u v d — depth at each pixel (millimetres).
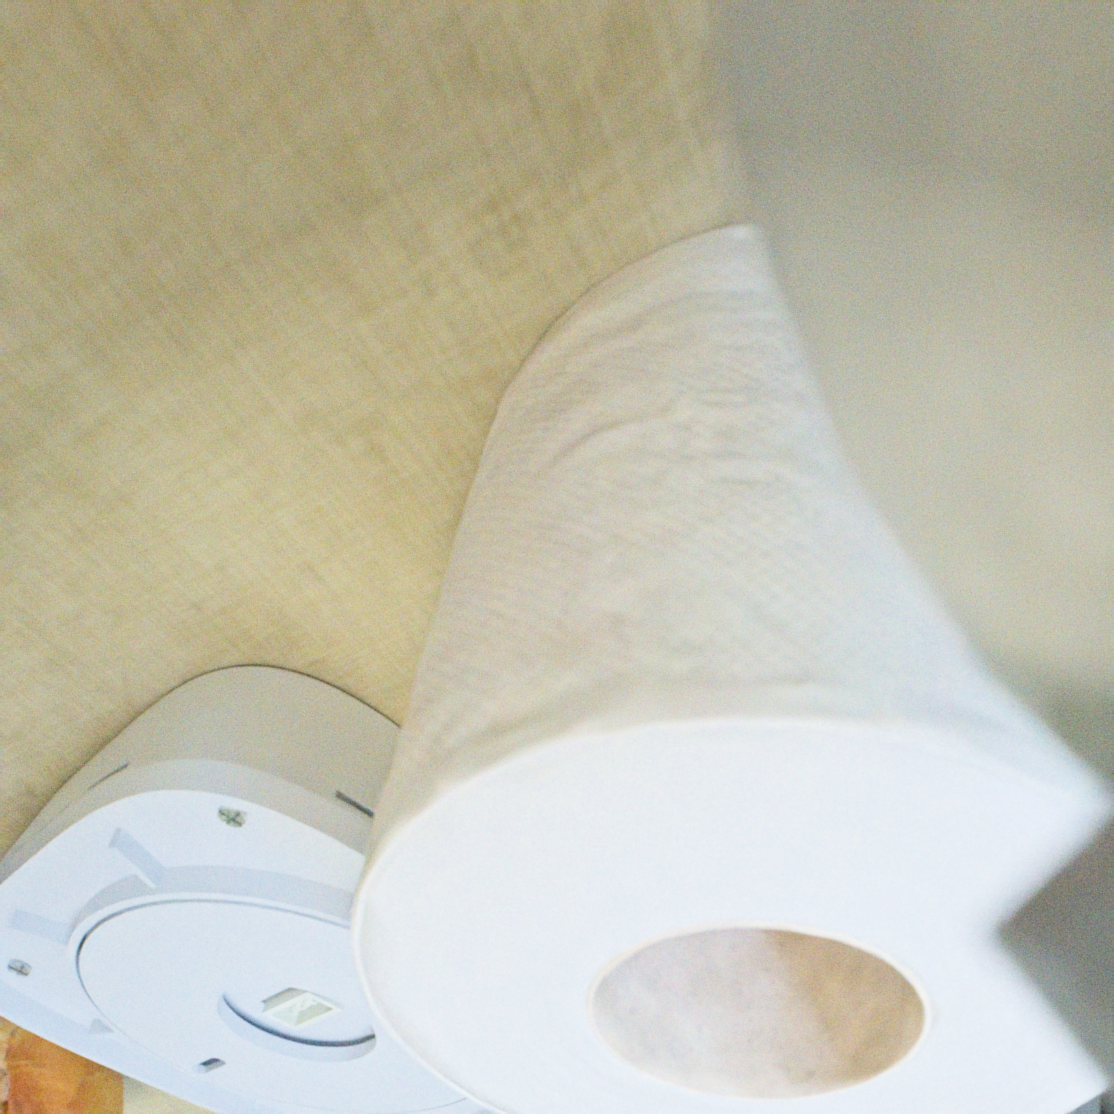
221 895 209
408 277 143
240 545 183
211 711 196
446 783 101
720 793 98
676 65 124
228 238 142
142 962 233
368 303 146
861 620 97
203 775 184
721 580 99
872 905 112
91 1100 307
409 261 141
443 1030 142
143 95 134
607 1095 158
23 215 145
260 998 259
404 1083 281
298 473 170
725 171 131
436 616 131
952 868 106
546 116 128
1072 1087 146
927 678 95
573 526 111
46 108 137
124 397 160
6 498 177
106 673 210
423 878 112
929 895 110
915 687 94
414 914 118
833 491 105
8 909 230
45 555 186
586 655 98
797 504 104
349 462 168
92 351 156
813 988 163
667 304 129
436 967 128
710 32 122
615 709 93
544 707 97
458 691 109
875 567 100
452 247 140
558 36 124
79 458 170
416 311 147
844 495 105
